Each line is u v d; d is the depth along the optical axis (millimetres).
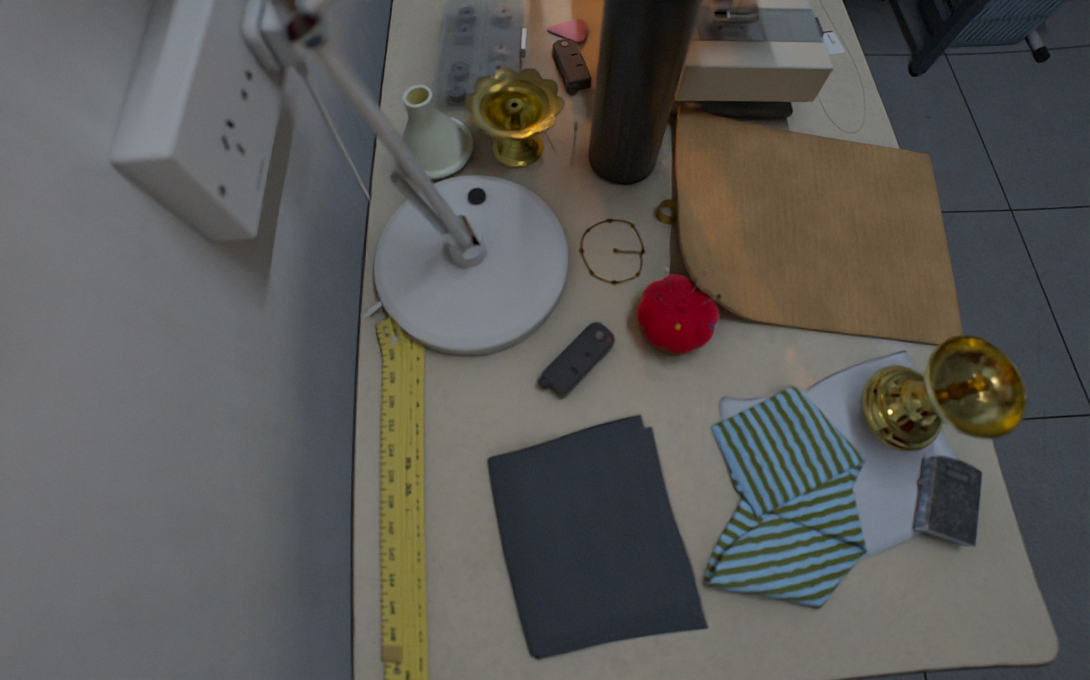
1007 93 1474
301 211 440
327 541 451
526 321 422
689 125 489
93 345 213
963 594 368
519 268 434
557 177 486
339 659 446
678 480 401
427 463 407
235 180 279
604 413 418
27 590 179
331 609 442
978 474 381
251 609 319
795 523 383
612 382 425
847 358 429
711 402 419
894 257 455
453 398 423
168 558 249
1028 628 361
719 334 437
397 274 432
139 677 225
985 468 398
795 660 357
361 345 437
